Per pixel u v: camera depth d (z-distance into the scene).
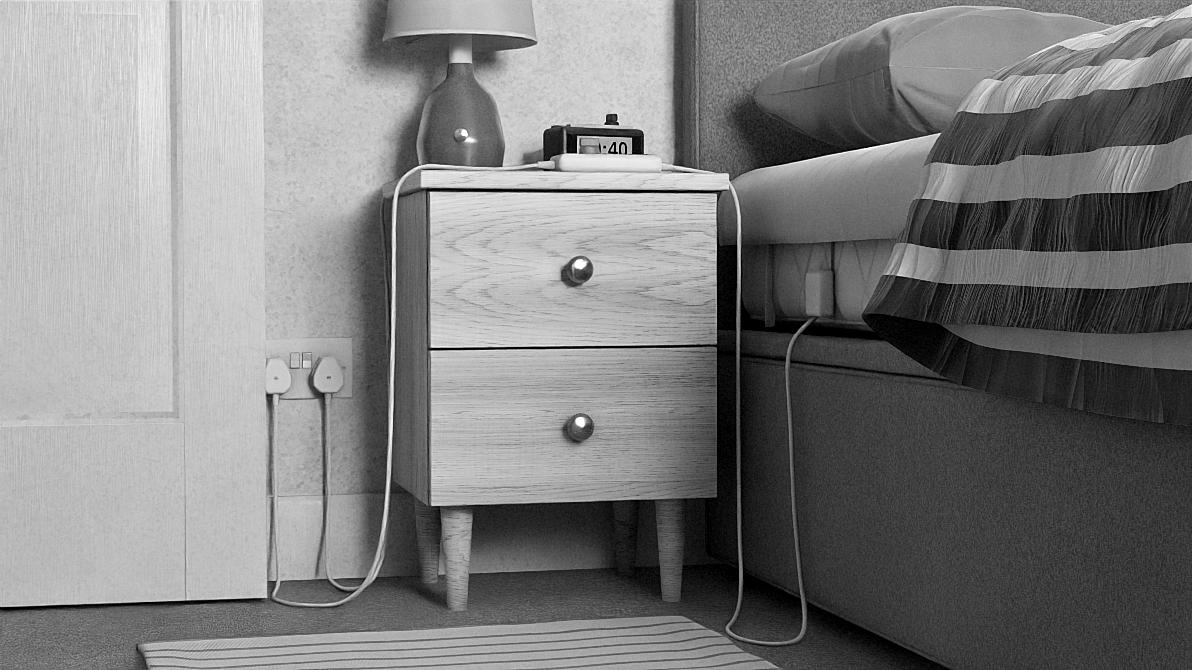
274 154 2.749
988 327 1.801
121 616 2.472
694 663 2.130
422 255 2.481
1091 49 1.698
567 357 2.477
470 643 2.251
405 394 2.642
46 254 2.500
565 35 2.844
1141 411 1.509
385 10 2.781
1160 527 1.564
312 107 2.760
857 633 2.340
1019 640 1.811
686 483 2.518
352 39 2.771
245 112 2.542
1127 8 2.943
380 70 2.781
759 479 2.550
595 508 2.858
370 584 2.726
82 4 2.504
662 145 2.882
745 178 2.693
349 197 2.776
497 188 2.441
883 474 2.134
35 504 2.502
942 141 1.811
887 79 2.318
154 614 2.486
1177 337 1.468
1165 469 1.555
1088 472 1.681
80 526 2.514
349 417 2.783
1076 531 1.704
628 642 2.254
